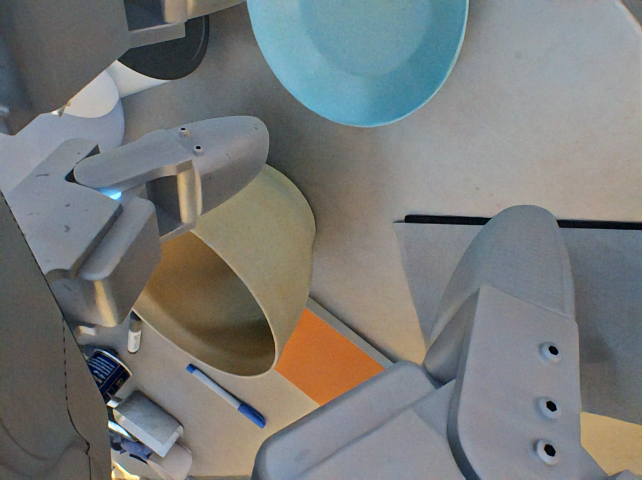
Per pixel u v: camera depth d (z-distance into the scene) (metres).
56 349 0.055
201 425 0.843
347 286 0.379
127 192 0.105
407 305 0.356
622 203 0.229
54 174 0.100
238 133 0.126
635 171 0.217
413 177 0.281
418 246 0.310
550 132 0.225
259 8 0.244
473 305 0.063
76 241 0.090
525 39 0.207
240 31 0.280
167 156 0.110
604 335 0.279
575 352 0.059
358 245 0.342
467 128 0.245
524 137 0.233
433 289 0.328
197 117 0.345
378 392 0.054
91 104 0.218
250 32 0.277
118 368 0.834
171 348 0.676
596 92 0.205
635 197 0.224
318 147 0.304
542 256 0.072
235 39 0.285
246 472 0.883
